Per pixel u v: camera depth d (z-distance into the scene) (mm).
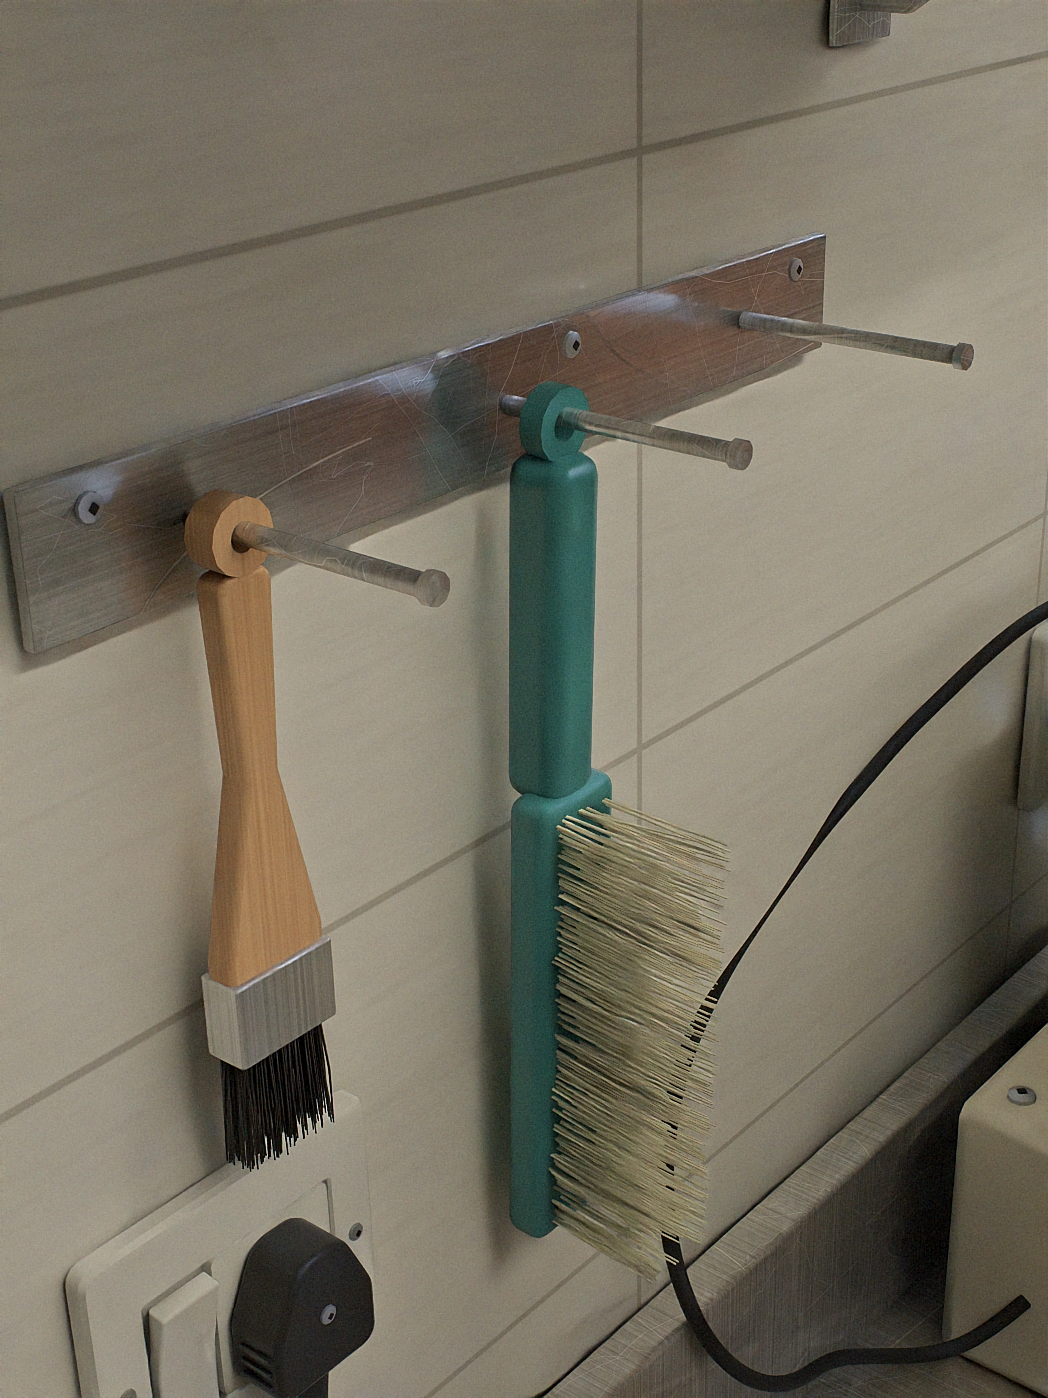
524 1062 647
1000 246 806
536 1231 674
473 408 571
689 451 541
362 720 579
